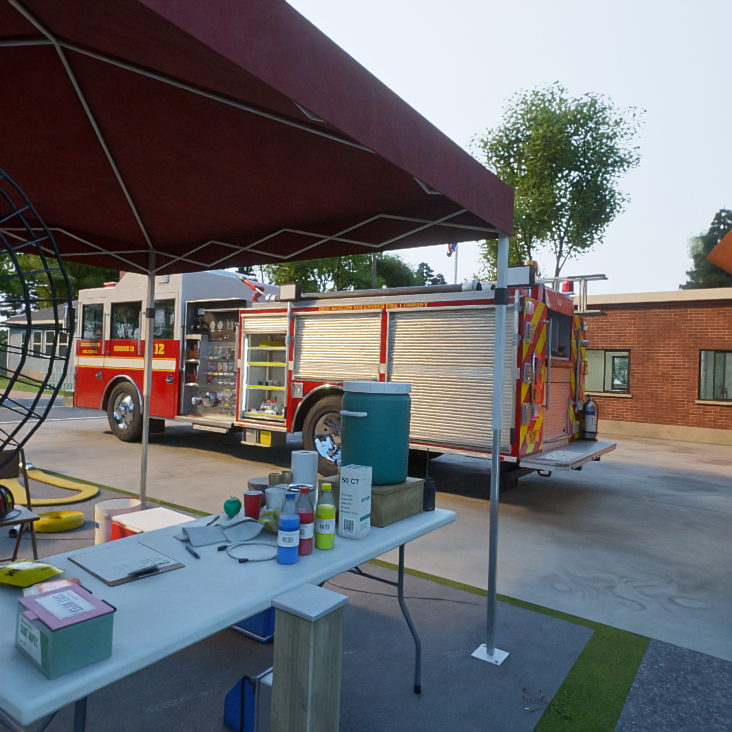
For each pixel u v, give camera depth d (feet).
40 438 30.872
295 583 5.344
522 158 83.056
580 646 9.365
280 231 11.715
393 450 7.576
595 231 87.232
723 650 9.509
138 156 10.269
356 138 5.426
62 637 3.754
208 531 6.607
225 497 18.603
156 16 5.497
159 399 28.466
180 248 14.003
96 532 12.415
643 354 43.021
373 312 21.059
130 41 6.543
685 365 41.417
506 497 20.184
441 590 11.425
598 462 29.460
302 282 114.908
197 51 6.139
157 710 7.262
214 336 27.034
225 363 26.530
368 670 8.333
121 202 12.205
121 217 12.805
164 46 6.301
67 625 3.706
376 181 9.481
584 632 9.876
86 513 16.240
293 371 23.186
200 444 30.481
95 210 12.270
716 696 8.138
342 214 10.849
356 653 8.804
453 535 15.235
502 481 18.355
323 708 3.149
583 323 23.574
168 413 28.003
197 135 9.159
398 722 7.166
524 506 18.928
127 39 6.503
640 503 20.195
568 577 12.467
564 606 10.905
